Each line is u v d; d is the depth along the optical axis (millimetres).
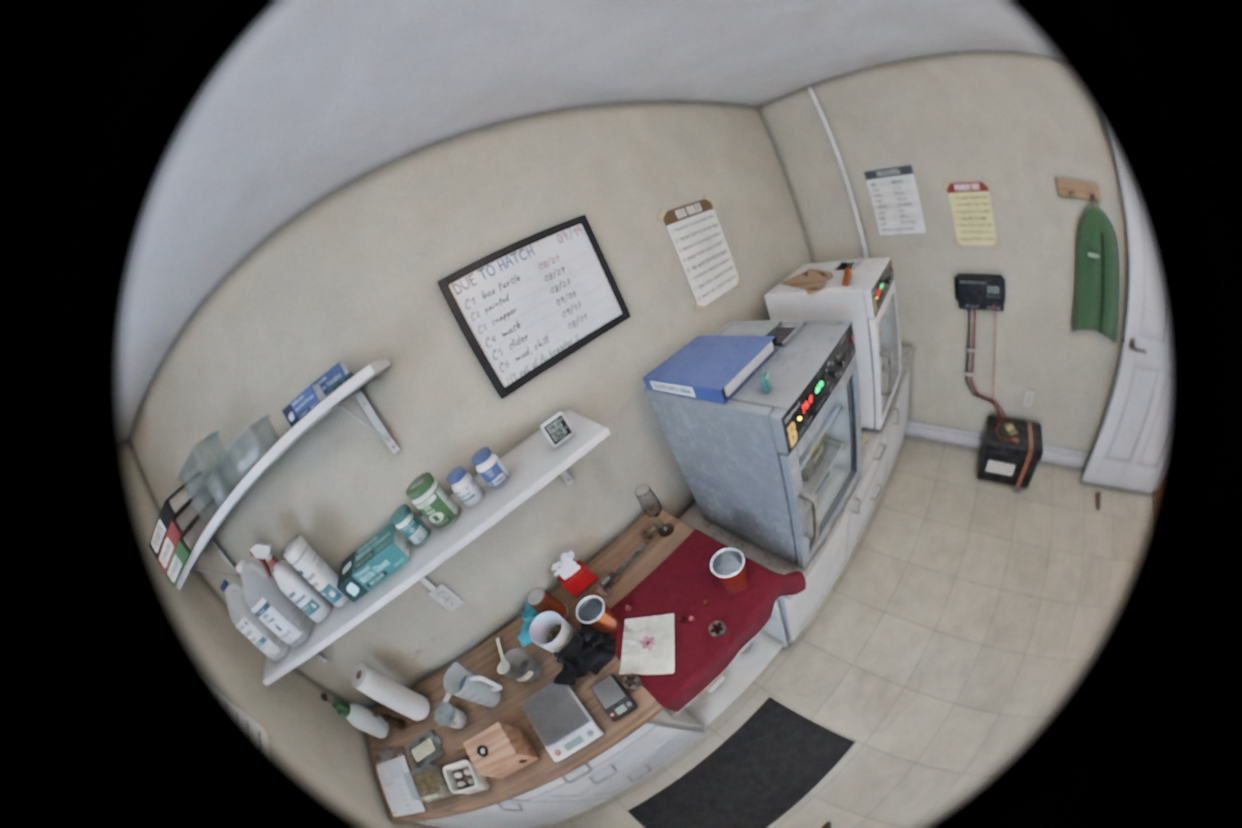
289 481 493
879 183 1200
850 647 960
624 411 1111
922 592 967
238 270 338
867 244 1462
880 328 1205
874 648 887
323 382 511
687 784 621
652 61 678
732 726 855
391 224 619
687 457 1023
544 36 410
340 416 597
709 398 765
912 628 852
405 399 707
